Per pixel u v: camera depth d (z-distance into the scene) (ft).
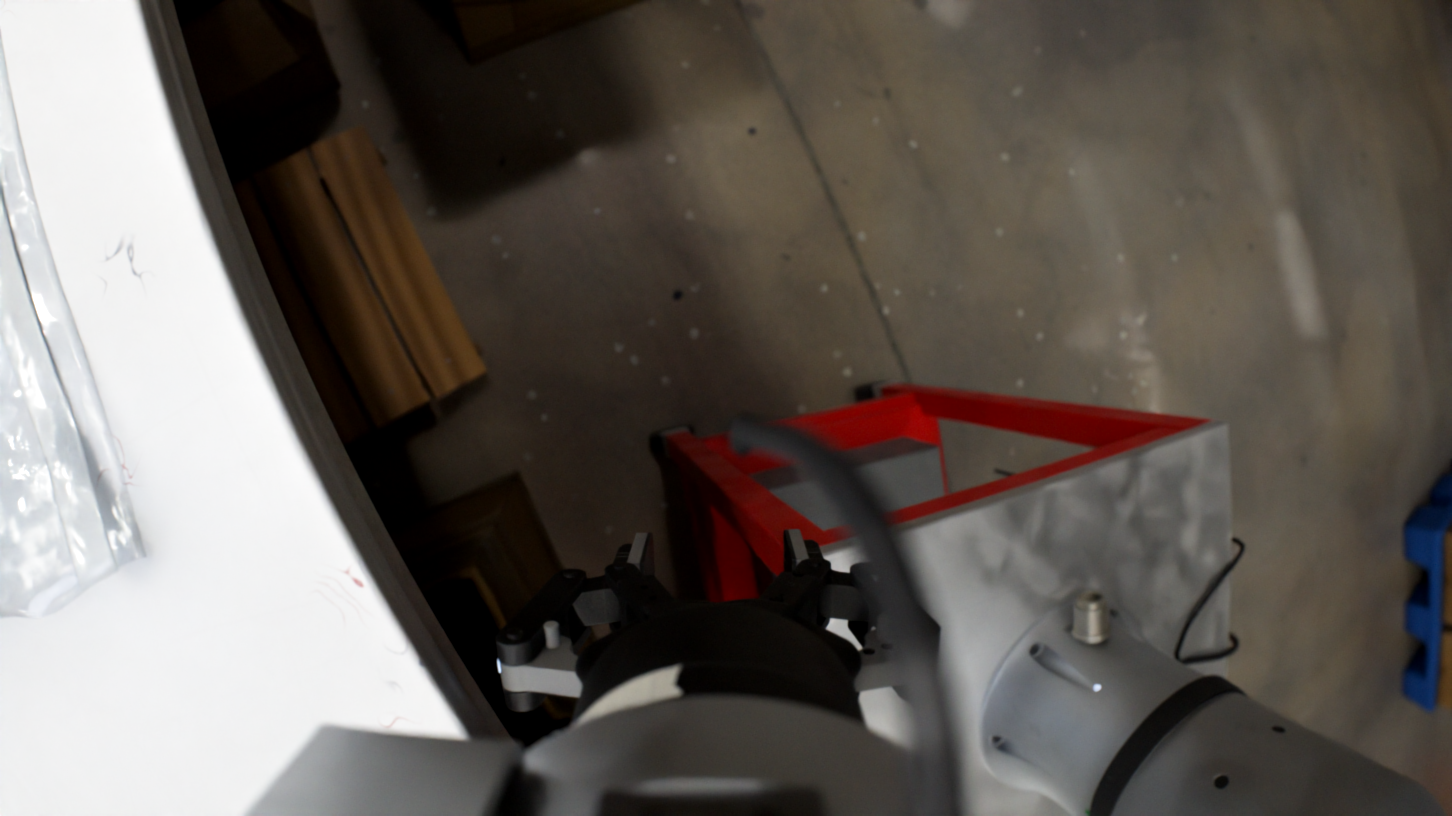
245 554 0.520
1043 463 4.070
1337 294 4.677
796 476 2.726
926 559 1.366
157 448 0.498
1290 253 4.498
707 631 0.492
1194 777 0.916
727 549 2.937
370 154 2.950
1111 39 4.005
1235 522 4.523
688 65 3.462
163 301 0.491
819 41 3.595
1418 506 5.268
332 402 2.843
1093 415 1.943
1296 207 4.496
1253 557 4.610
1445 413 5.311
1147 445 1.517
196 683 0.514
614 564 0.817
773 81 3.560
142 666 0.502
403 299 2.998
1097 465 1.466
